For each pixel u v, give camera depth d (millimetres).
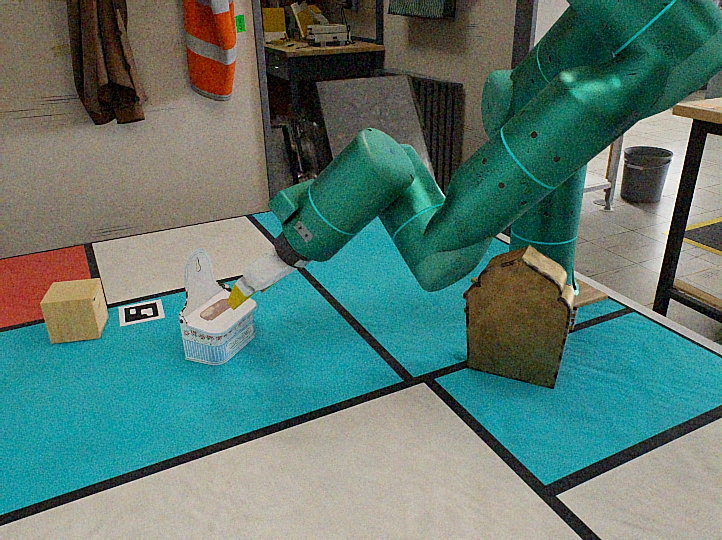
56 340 1076
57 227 2245
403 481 767
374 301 1201
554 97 693
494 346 948
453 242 810
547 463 791
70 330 1073
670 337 1062
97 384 967
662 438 831
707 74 630
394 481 767
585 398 912
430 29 3788
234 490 759
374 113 3036
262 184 2532
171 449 828
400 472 781
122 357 1036
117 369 1004
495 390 933
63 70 2064
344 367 997
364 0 4499
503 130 750
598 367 984
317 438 842
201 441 842
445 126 3776
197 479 777
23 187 2146
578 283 1233
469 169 778
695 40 623
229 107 2353
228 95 2222
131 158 2266
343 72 4346
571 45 761
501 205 763
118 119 2126
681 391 924
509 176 739
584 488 752
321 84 2971
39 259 1418
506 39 3169
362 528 703
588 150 702
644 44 643
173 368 1003
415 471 782
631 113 676
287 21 4904
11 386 967
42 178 2161
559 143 698
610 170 3650
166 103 2247
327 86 2980
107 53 1957
